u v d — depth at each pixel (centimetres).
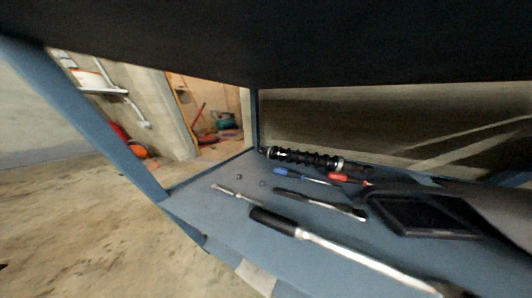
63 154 129.3
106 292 39.9
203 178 34.6
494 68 16.3
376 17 7.5
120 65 76.7
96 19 8.2
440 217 21.7
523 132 28.2
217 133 251.0
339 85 32.4
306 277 15.2
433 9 6.8
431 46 10.8
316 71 19.6
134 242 54.2
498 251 18.4
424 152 37.8
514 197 17.4
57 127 121.9
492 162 32.9
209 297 39.3
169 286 41.5
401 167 42.8
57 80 12.7
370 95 35.6
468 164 35.2
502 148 30.8
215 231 20.4
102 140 16.6
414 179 36.4
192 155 131.4
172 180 97.9
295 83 30.8
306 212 24.4
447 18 7.4
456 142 33.7
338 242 17.8
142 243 53.9
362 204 26.4
